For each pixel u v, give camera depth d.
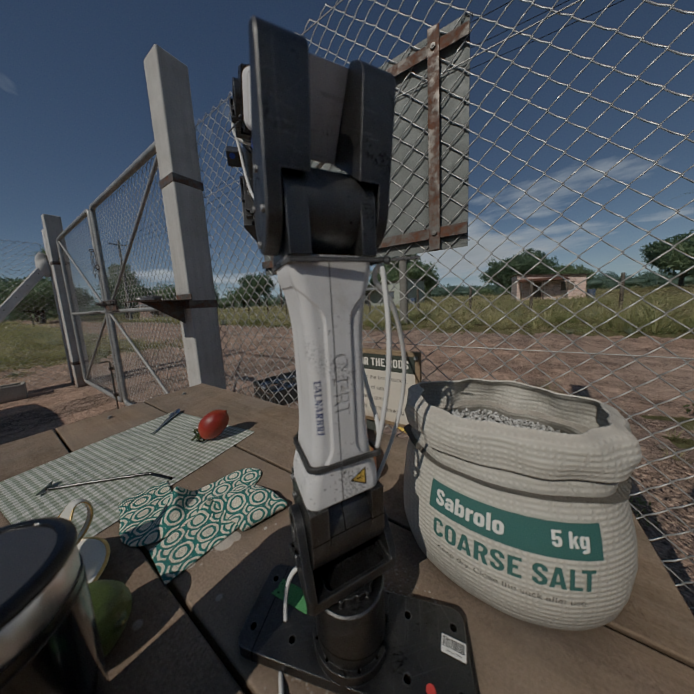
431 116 0.696
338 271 0.173
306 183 0.155
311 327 0.172
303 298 0.168
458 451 0.230
